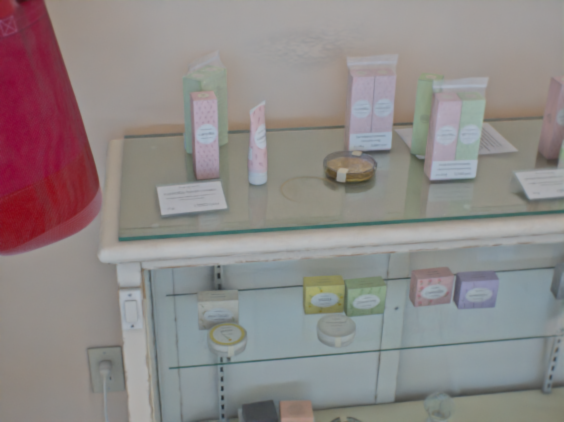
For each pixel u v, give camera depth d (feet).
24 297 5.296
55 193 3.279
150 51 4.614
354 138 4.374
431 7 4.729
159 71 4.680
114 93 4.705
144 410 3.962
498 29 4.858
